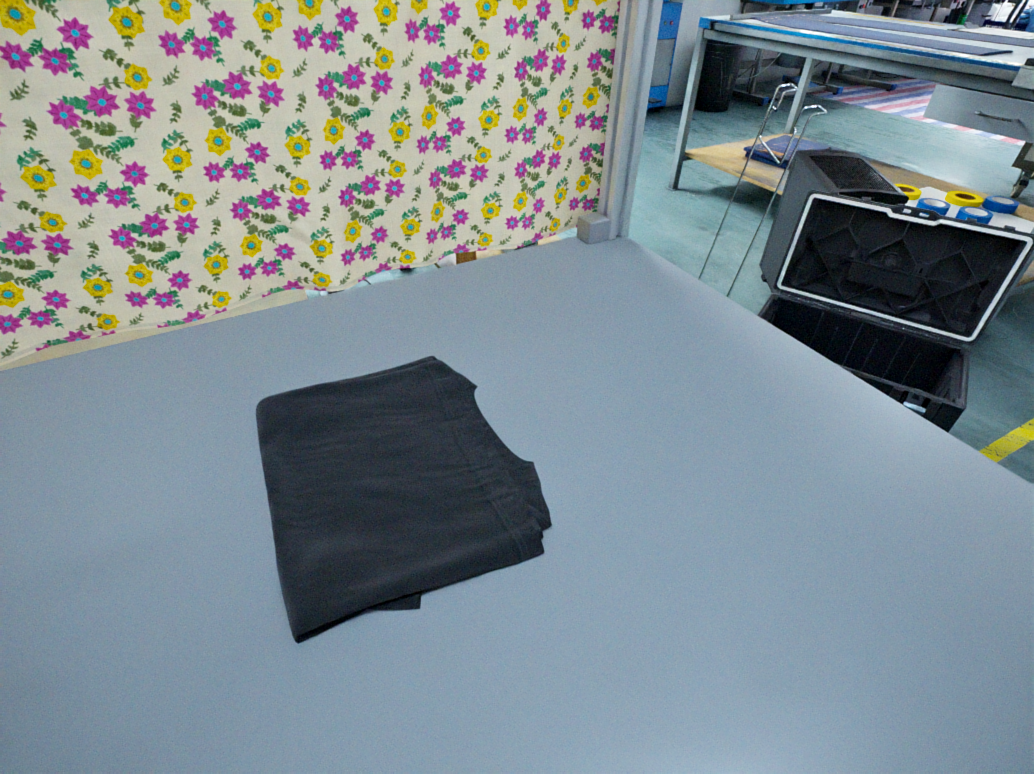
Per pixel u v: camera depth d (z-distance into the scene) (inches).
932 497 19.42
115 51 20.92
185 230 25.45
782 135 121.16
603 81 31.71
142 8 20.82
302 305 29.00
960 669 14.86
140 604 16.07
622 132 31.36
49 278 24.25
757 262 95.96
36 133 21.06
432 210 31.08
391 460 20.08
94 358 25.25
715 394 23.68
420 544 17.25
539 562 17.27
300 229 27.95
